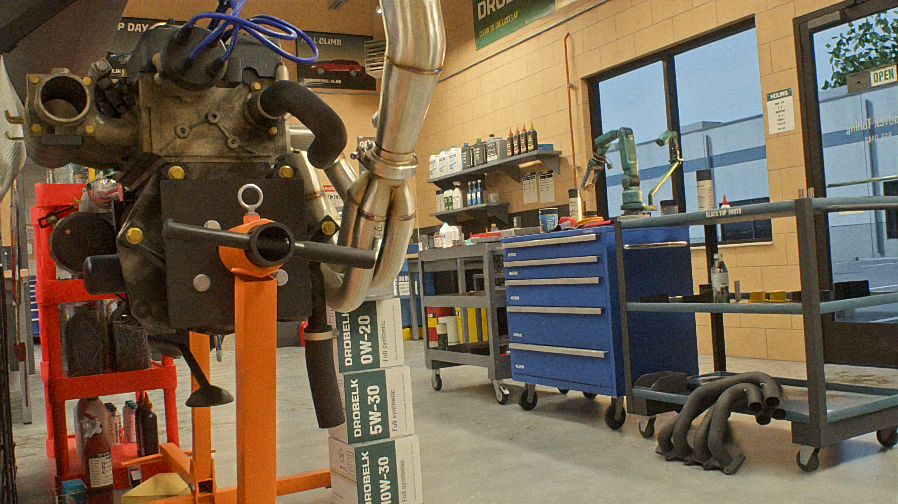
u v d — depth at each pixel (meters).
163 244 1.173
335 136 1.218
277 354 7.811
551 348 3.709
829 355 4.756
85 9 1.460
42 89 1.113
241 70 1.303
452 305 4.559
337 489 2.575
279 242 1.078
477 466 2.969
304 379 5.797
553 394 4.431
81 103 1.194
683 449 2.784
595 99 6.678
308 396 4.970
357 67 9.119
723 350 3.508
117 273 1.327
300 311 1.258
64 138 1.125
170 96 1.255
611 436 3.303
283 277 1.236
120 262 1.218
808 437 2.515
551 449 3.153
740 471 2.642
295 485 2.585
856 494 2.302
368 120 9.160
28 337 7.359
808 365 2.500
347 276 1.352
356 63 9.115
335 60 8.991
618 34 6.229
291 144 1.403
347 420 2.475
